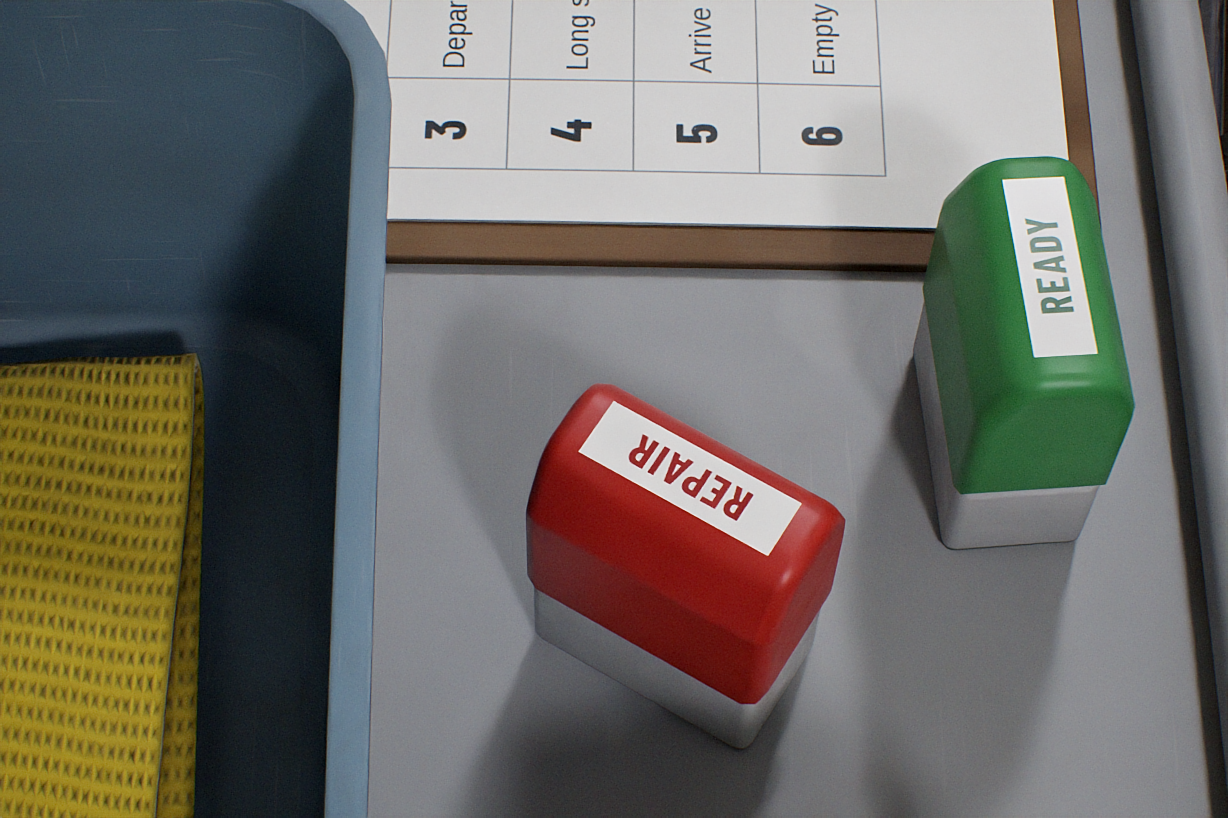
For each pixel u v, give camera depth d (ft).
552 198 2.056
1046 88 2.120
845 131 2.094
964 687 1.894
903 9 2.152
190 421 1.879
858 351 2.020
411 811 1.838
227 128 1.805
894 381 2.008
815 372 2.010
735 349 2.017
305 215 1.861
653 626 1.750
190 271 1.943
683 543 1.669
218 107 1.785
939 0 2.157
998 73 2.125
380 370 1.563
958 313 1.801
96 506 1.868
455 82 2.104
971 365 1.776
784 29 2.138
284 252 1.912
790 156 2.081
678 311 2.031
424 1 2.141
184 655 1.831
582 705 1.879
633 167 2.072
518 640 1.901
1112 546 1.949
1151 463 1.983
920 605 1.923
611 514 1.684
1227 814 1.854
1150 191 2.096
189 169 1.841
